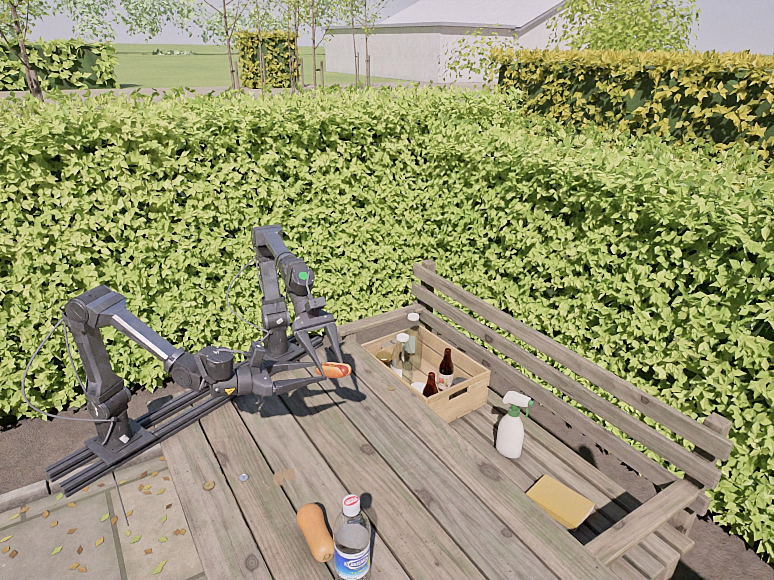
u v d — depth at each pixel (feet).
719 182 5.812
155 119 7.498
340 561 3.222
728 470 6.575
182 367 3.664
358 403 5.119
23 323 7.606
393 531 3.779
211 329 9.389
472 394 6.406
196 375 3.659
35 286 7.338
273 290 5.451
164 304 8.588
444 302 7.298
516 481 5.504
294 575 3.454
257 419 4.880
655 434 4.872
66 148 7.063
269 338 5.587
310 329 4.256
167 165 7.797
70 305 3.703
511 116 10.638
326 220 9.763
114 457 4.239
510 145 8.010
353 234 10.158
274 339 5.563
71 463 4.218
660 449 4.850
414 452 4.515
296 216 9.429
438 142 9.890
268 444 4.579
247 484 4.158
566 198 7.556
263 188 8.702
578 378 8.178
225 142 8.000
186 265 8.418
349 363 5.761
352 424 4.842
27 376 8.024
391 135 10.054
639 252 6.960
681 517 4.908
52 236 7.507
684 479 4.792
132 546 6.364
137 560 6.194
